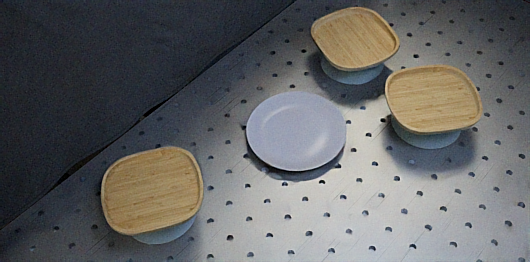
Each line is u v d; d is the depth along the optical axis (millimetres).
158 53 1144
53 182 1112
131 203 1011
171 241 1032
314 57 1301
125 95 1136
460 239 1011
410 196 1069
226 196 1085
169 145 1165
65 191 1107
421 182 1087
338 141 1135
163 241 1029
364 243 1014
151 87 1189
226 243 1025
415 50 1302
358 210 1055
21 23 882
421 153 1127
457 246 1003
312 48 1319
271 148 1140
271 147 1142
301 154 1129
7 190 1026
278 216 1054
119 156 1153
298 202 1071
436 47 1305
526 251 992
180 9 1126
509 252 993
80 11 943
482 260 986
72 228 1056
